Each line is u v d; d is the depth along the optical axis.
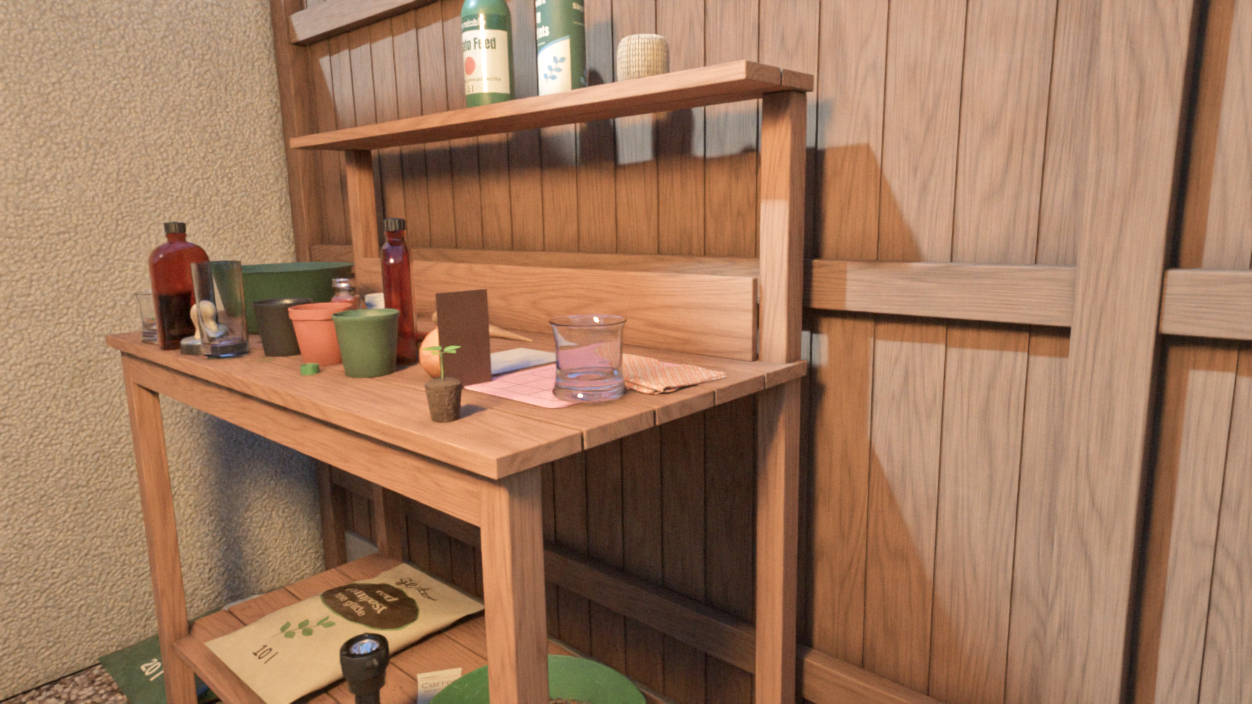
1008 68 0.942
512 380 0.997
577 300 1.324
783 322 1.071
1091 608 0.924
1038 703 1.029
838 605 1.213
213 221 2.047
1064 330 0.942
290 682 1.383
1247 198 0.810
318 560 2.369
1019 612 1.029
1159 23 0.801
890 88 1.042
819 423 1.189
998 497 1.022
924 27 1.000
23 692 1.876
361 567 1.911
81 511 1.900
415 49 1.752
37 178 1.769
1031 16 0.917
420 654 1.529
